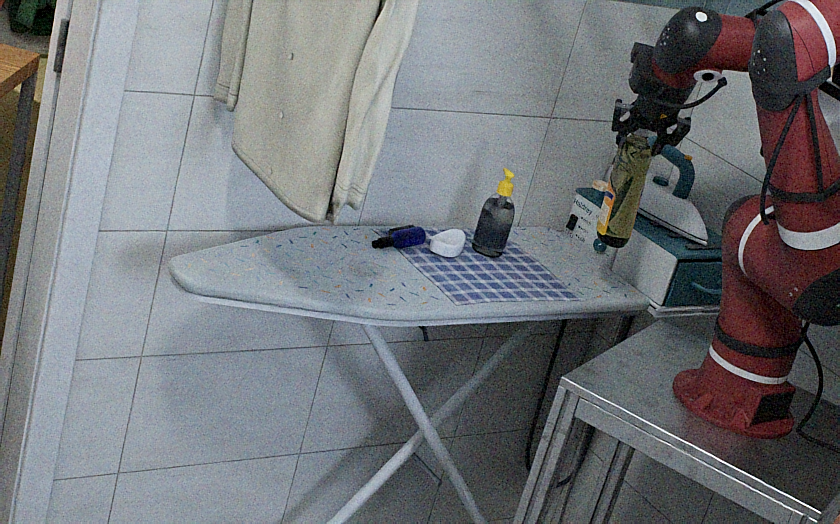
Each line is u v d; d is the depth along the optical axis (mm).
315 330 2763
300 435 2870
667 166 3029
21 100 2750
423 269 2535
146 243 2459
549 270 2697
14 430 2540
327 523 2790
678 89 2291
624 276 2797
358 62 1988
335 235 2574
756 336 2266
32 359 2461
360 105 1978
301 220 2620
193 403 2680
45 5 3720
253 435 2800
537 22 2711
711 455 2190
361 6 1967
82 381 2518
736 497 2182
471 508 2874
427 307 2390
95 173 2328
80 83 2266
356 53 1984
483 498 3281
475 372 3069
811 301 2032
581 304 2588
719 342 2314
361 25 1969
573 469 3264
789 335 2270
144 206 2422
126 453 2647
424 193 2754
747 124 2847
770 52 1816
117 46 2245
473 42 2649
